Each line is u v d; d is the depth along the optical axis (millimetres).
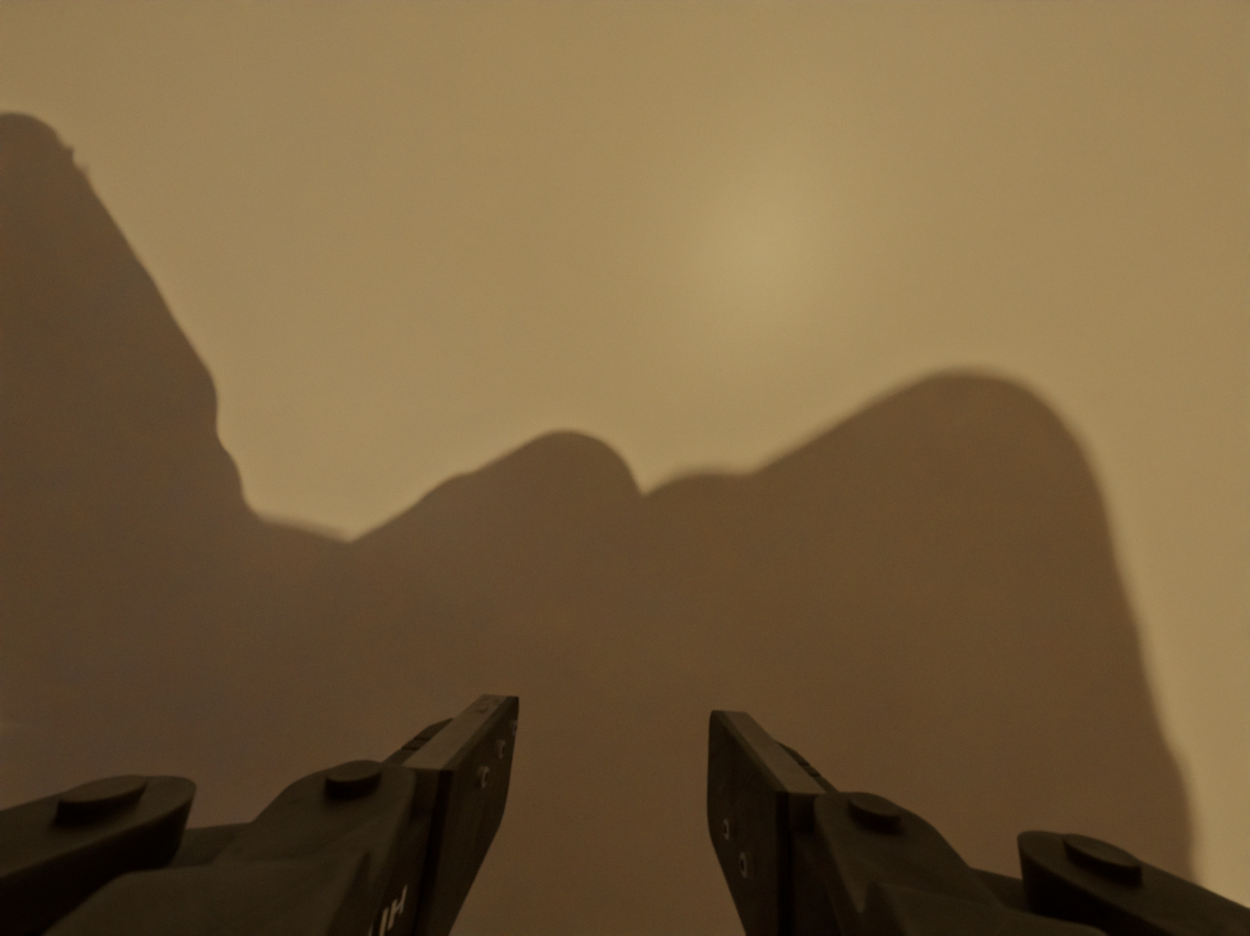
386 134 196
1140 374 154
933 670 166
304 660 207
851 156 167
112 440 222
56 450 227
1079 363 157
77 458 225
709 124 175
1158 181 153
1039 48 157
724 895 180
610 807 186
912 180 164
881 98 165
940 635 166
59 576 229
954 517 164
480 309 191
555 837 190
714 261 176
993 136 160
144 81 215
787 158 171
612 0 180
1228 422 151
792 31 170
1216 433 151
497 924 195
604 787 187
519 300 188
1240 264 149
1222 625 152
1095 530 157
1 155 229
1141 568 155
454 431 194
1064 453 158
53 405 227
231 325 210
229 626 213
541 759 191
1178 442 153
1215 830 154
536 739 191
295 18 202
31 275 228
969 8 160
